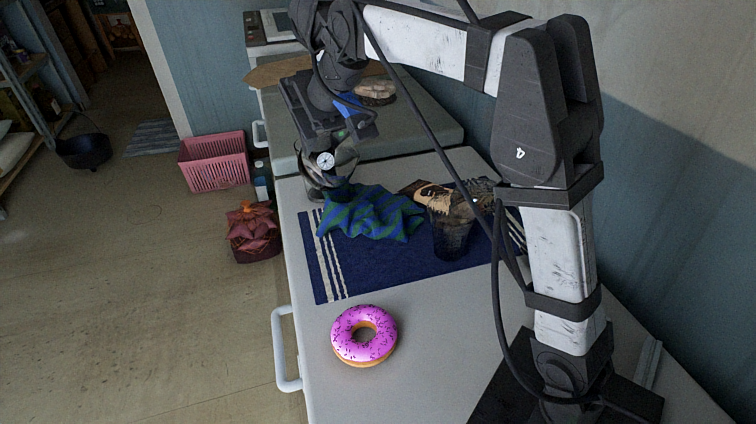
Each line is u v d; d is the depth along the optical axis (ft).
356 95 4.483
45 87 10.738
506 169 1.200
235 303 5.879
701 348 2.122
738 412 2.001
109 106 11.549
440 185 3.225
